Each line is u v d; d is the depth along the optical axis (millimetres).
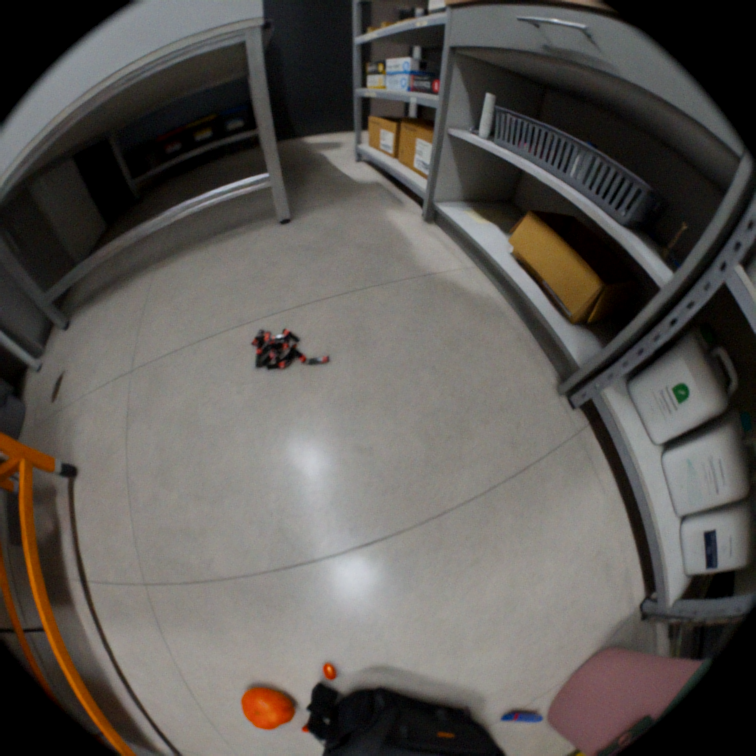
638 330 330
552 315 565
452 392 574
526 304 637
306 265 772
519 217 816
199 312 691
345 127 1785
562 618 320
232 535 428
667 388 320
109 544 371
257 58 315
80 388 568
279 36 747
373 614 367
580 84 184
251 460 501
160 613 317
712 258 179
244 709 196
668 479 321
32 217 393
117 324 691
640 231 331
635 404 416
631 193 240
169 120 1195
